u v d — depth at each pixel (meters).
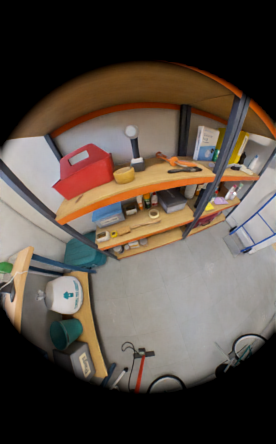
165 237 1.075
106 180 0.357
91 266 0.947
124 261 1.051
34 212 0.493
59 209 0.323
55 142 0.241
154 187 0.337
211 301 0.631
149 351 0.400
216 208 0.731
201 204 0.554
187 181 0.349
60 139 0.245
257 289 0.490
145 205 0.777
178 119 0.339
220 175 0.348
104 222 0.695
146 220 0.735
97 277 0.944
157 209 0.795
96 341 0.367
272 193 0.362
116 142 0.417
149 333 0.536
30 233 0.507
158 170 0.383
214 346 0.301
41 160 0.263
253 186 0.533
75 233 0.415
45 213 0.230
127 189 0.311
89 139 0.335
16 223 0.345
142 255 1.075
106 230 0.724
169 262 0.985
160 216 0.743
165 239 1.060
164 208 0.762
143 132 0.402
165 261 0.998
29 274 0.373
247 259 0.765
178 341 0.441
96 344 0.347
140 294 0.809
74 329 0.347
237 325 0.355
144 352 0.380
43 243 0.670
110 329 0.563
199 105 0.200
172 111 0.290
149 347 0.432
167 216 0.735
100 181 0.349
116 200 0.334
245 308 0.432
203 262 0.913
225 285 0.686
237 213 0.942
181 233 1.079
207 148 0.416
